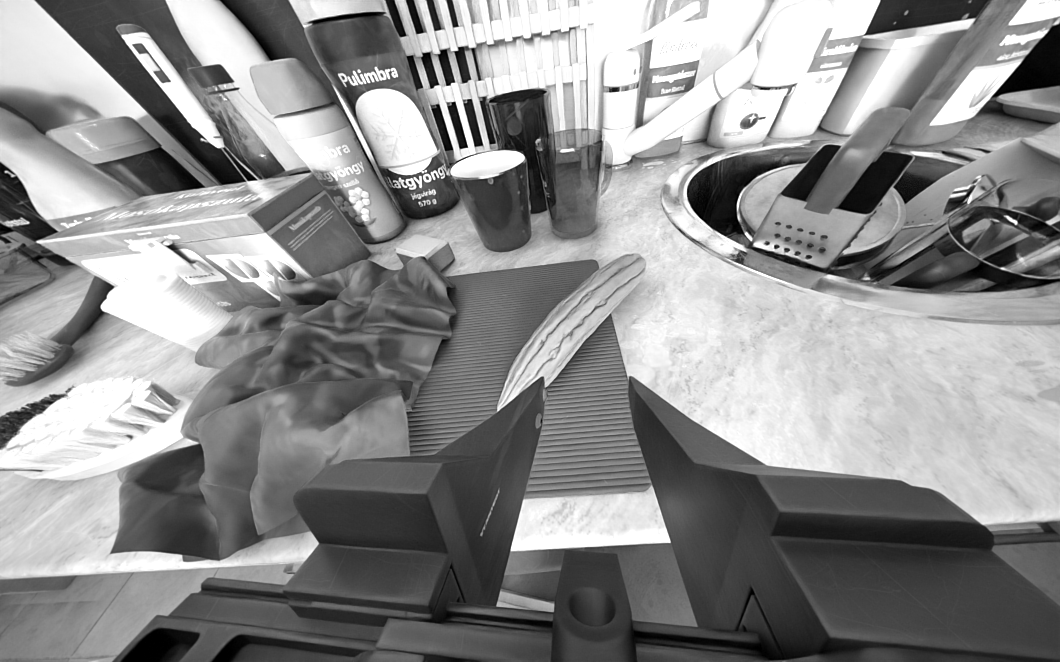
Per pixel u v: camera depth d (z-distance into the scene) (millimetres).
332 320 232
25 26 376
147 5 367
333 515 51
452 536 54
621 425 173
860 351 192
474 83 395
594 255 307
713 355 204
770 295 237
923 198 352
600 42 410
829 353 194
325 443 135
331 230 309
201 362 211
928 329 197
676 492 75
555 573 808
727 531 53
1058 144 337
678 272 271
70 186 299
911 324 202
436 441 180
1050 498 130
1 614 900
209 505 143
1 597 932
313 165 312
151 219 248
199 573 912
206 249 253
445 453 72
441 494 50
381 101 319
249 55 374
